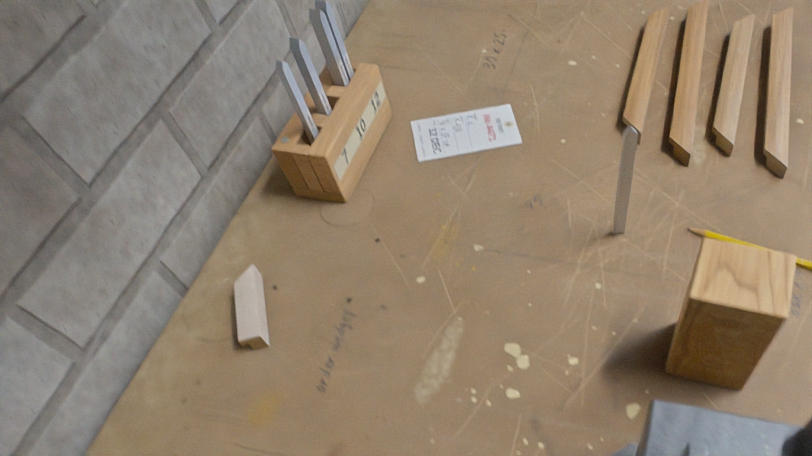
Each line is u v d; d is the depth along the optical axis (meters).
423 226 0.580
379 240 0.573
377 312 0.533
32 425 0.439
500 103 0.662
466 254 0.561
